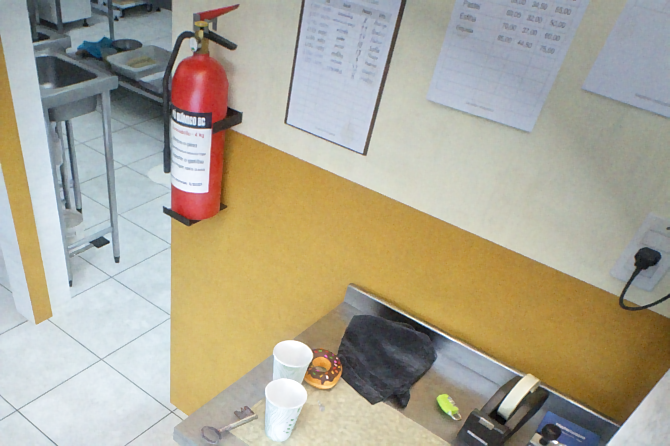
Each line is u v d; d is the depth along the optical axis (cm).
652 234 97.1
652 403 91.3
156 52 445.1
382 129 119.5
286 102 131.2
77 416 234.5
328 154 131.0
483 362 128.5
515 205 110.0
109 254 311.5
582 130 96.7
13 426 229.2
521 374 124.2
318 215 141.7
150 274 301.5
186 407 235.2
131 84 414.3
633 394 113.7
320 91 123.9
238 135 145.2
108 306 282.2
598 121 94.6
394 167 122.1
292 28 121.1
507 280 118.6
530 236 111.1
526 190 107.3
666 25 83.3
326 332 137.8
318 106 126.0
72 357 257.1
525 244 112.5
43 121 221.7
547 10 91.4
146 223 334.2
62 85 259.3
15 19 193.9
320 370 127.8
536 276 114.3
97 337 266.8
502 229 113.9
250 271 168.1
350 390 124.8
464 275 124.3
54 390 243.3
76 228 296.6
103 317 276.5
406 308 138.7
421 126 113.9
